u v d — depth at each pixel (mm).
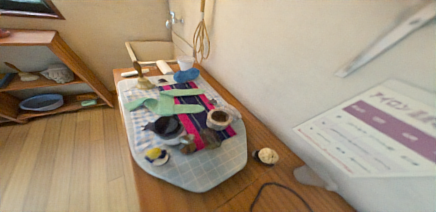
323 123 346
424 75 198
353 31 242
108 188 786
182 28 912
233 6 457
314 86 334
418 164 234
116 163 895
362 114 273
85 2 761
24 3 704
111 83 1280
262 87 486
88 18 823
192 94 560
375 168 288
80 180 791
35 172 782
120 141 1015
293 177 400
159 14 980
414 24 186
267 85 462
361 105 269
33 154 849
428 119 208
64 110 1051
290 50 350
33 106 1014
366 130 277
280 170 410
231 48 551
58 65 920
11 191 703
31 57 854
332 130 334
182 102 523
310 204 351
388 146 258
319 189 386
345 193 371
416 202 257
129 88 536
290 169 418
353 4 230
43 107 961
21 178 750
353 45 248
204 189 311
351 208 362
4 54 787
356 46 246
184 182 315
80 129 1031
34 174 774
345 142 319
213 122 406
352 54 254
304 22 300
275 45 381
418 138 223
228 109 451
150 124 407
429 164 223
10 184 723
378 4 208
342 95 292
